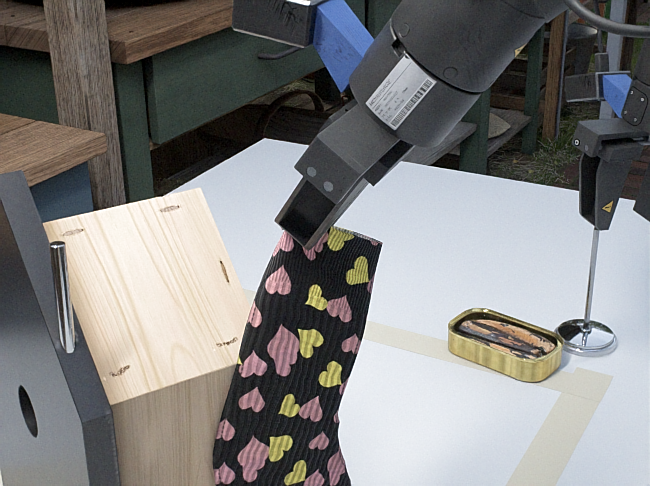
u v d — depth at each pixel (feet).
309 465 2.041
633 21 13.757
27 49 5.207
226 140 7.853
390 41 1.529
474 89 1.527
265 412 1.930
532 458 2.617
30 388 1.904
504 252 3.734
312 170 1.471
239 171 4.532
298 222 1.798
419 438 2.703
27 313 1.785
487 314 3.189
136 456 1.835
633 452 2.634
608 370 2.994
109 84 4.747
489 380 2.954
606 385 2.920
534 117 11.352
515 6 1.422
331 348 1.931
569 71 13.040
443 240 3.837
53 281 1.644
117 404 1.772
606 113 11.613
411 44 1.496
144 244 1.916
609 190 2.785
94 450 1.689
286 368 1.912
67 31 4.529
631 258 3.674
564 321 3.263
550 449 2.650
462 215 4.050
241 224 4.000
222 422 1.905
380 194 4.263
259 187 4.354
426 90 1.515
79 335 1.714
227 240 3.865
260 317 1.867
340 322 1.906
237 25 1.625
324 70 10.093
